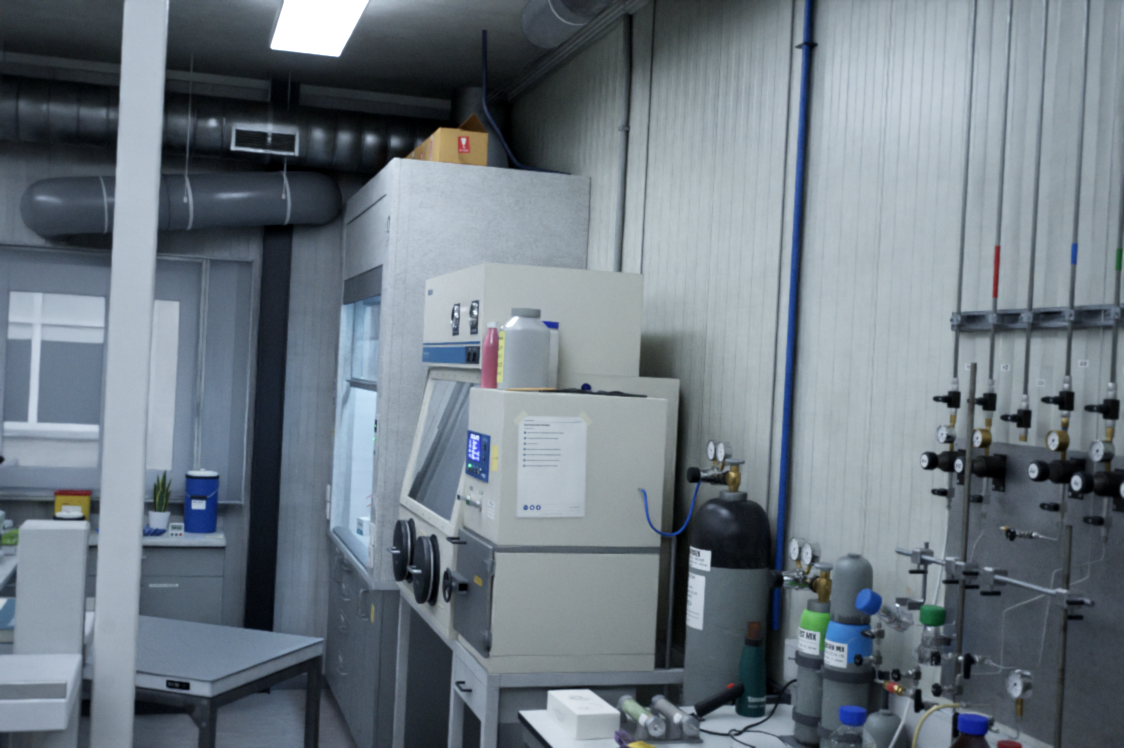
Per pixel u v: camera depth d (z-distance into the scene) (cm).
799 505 364.4
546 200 560.7
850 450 338.3
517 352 395.0
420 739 550.2
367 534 685.2
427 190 546.0
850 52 348.3
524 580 379.8
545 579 381.6
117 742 102.5
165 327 689.0
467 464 418.1
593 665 386.3
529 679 380.9
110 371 101.8
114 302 101.7
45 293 673.1
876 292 329.4
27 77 642.5
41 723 88.2
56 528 101.5
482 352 418.0
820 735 306.2
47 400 674.4
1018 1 278.2
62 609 101.7
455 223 549.7
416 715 549.5
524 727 337.0
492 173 553.8
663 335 473.2
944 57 304.6
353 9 471.1
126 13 101.6
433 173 546.6
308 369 720.0
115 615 102.2
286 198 676.0
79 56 672.7
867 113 338.1
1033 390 267.1
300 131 671.0
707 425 430.2
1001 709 272.2
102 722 102.1
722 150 428.9
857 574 302.9
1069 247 258.4
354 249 658.4
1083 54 251.1
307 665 477.4
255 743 616.6
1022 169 274.1
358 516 708.0
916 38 316.8
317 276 720.3
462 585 410.9
